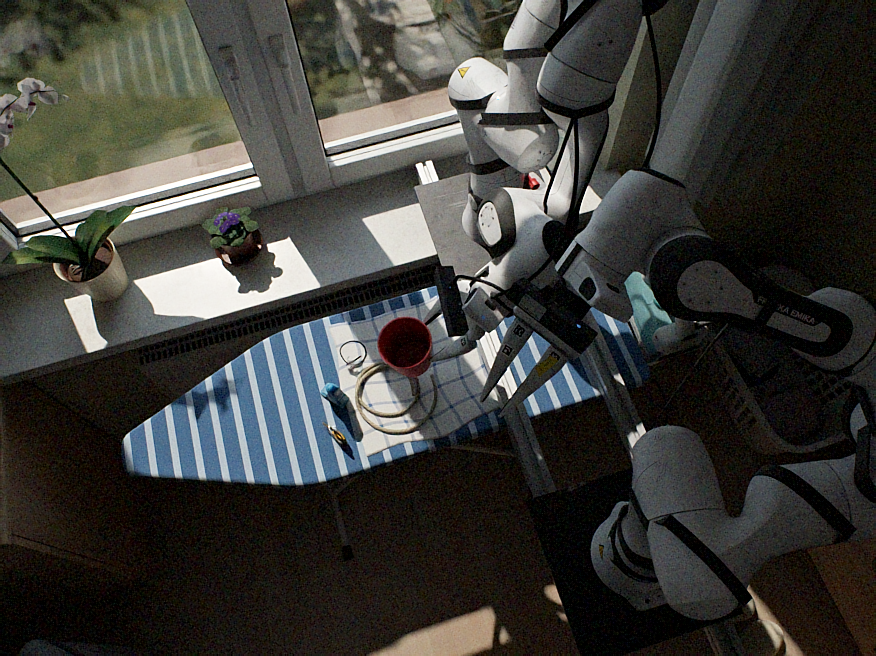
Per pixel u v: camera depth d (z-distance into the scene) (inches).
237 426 56.22
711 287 31.69
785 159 76.91
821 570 79.90
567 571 49.03
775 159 76.23
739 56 50.13
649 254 35.20
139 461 55.15
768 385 93.13
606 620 47.59
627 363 57.79
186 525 87.09
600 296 34.02
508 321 59.76
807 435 90.02
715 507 36.02
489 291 45.30
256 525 86.88
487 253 60.64
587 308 37.08
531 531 85.75
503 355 39.37
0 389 61.62
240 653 80.56
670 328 55.65
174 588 83.86
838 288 37.58
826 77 65.72
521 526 86.04
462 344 49.60
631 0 36.96
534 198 44.70
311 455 55.03
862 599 73.80
